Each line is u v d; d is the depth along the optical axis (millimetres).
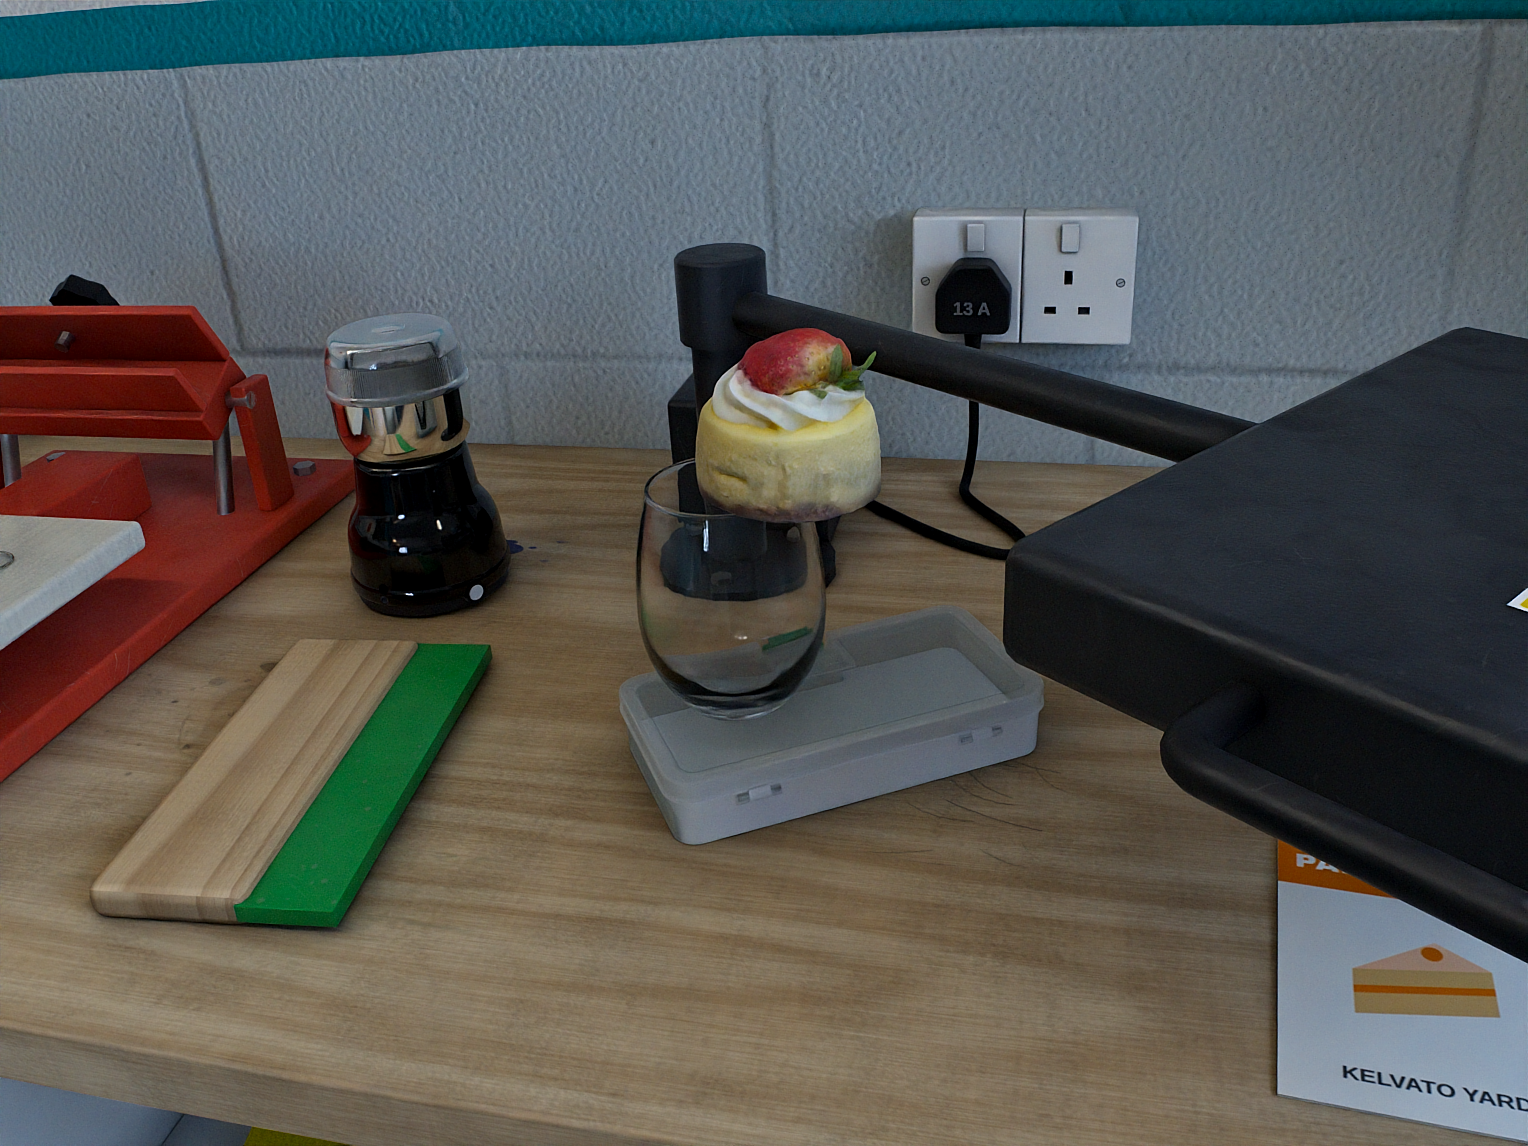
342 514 940
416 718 667
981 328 865
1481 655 336
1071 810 593
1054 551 404
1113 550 401
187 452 1074
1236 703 349
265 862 566
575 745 662
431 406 745
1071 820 586
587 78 904
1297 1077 450
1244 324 880
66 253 1064
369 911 558
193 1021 505
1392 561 385
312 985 520
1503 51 770
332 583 841
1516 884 313
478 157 948
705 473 550
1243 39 801
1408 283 844
